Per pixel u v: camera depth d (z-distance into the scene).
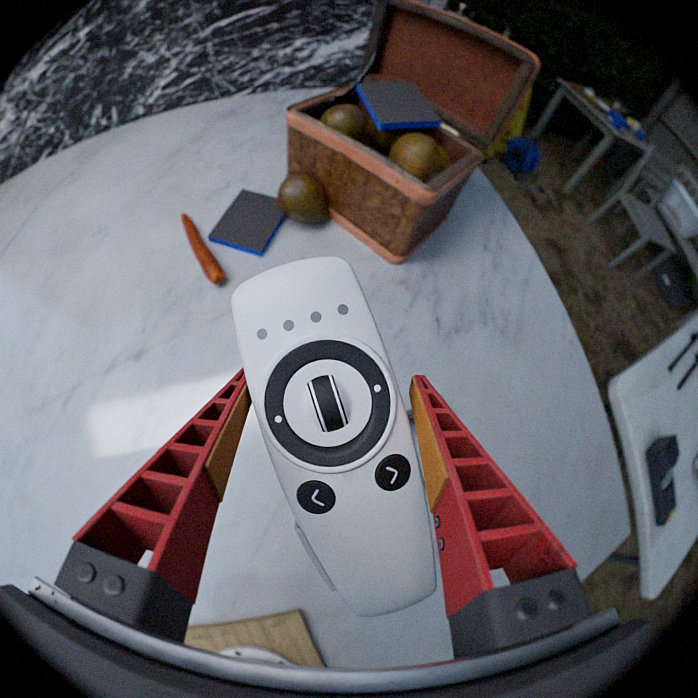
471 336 0.475
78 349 0.383
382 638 0.307
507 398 0.448
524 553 0.057
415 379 0.114
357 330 0.103
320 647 0.295
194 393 0.392
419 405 0.102
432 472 0.082
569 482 0.412
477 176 0.626
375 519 0.100
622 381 0.497
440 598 0.335
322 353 0.101
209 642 0.266
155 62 0.454
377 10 0.303
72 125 0.484
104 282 0.425
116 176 0.506
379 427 0.101
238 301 0.103
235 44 0.494
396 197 0.388
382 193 0.399
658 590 0.335
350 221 0.491
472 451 0.082
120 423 0.361
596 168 2.251
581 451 0.433
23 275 0.404
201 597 0.300
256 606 0.307
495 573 0.353
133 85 0.483
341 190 0.448
